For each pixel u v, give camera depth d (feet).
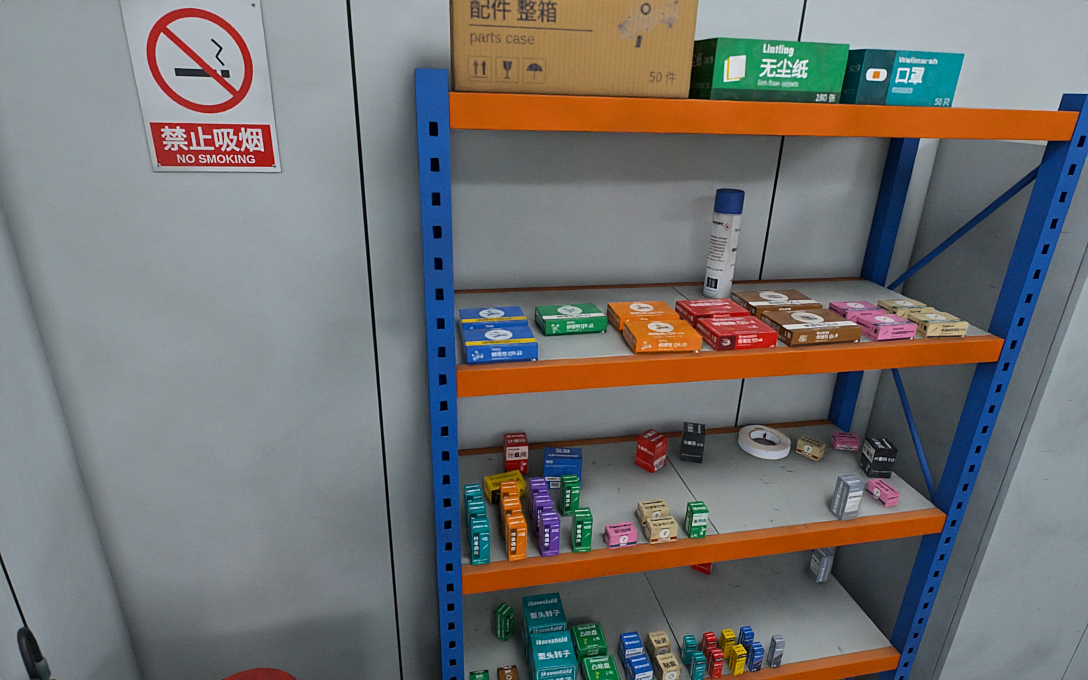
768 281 5.192
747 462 5.199
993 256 4.672
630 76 3.026
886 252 5.221
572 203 4.674
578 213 4.713
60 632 4.320
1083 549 5.112
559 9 2.865
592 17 2.900
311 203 4.297
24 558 3.977
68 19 3.646
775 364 3.791
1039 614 5.327
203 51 3.829
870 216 5.242
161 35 3.755
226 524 5.080
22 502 3.983
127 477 4.759
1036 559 5.033
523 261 4.765
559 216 4.691
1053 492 4.765
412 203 4.436
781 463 5.201
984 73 4.969
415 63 4.106
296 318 4.571
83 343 4.332
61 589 4.354
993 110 3.452
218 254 4.297
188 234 4.210
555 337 3.879
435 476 3.585
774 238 5.133
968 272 4.892
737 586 5.807
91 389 4.460
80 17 3.654
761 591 5.758
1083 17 4.964
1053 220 3.887
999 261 4.625
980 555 4.910
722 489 4.833
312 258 4.436
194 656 5.497
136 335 4.385
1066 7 4.902
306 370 4.734
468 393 3.438
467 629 5.252
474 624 5.303
